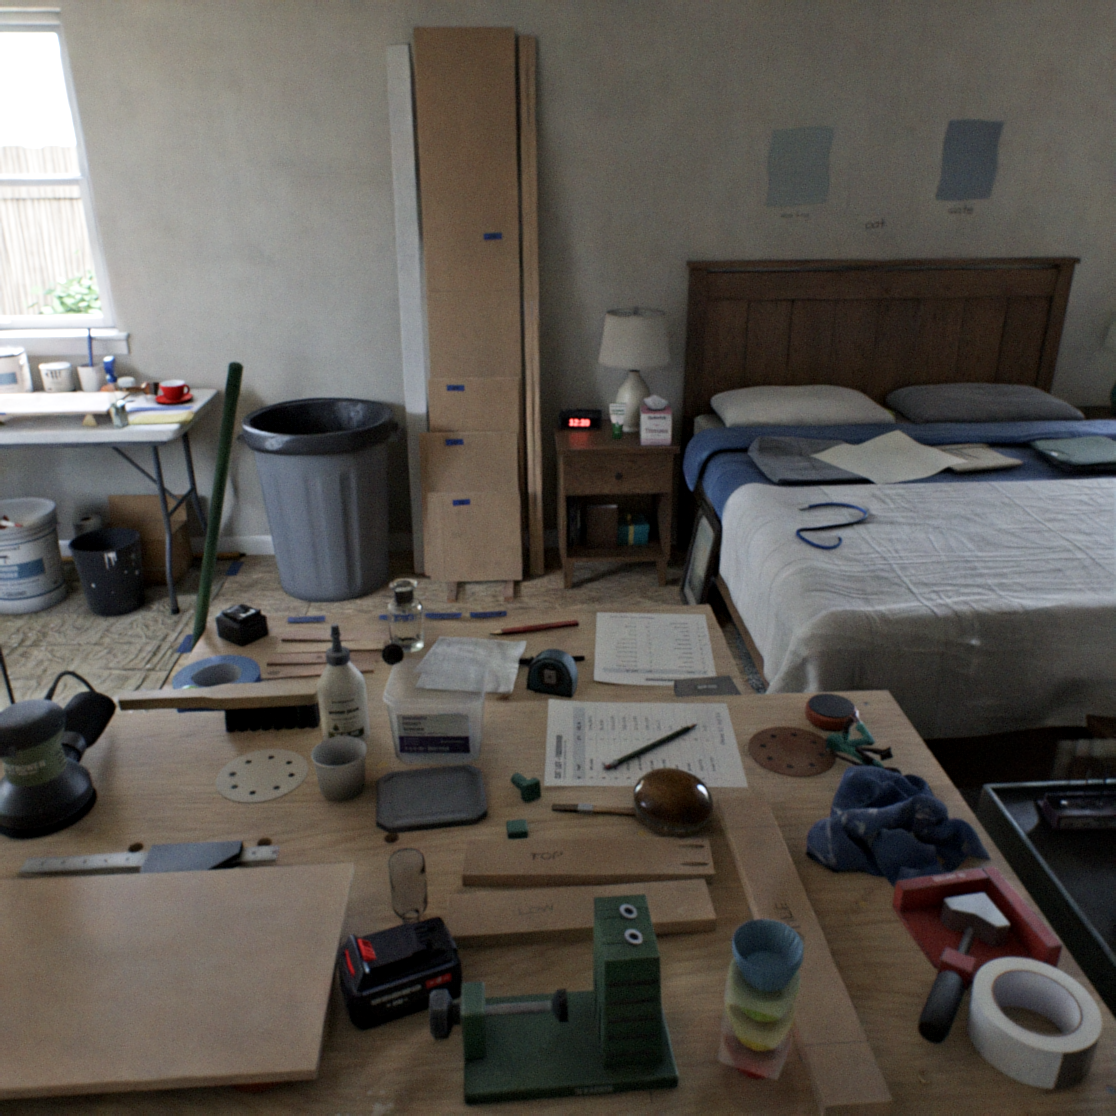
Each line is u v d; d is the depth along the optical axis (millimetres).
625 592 3935
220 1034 936
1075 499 2939
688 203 3840
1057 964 1042
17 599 3747
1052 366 4097
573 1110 903
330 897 1104
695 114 3716
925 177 3848
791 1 3584
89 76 3561
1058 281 3959
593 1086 911
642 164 3776
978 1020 954
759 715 1515
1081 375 4198
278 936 1051
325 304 3919
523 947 1084
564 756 1416
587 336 4023
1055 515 2821
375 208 3788
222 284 3868
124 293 3862
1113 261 4015
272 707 1472
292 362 4002
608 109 3694
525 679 1736
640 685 1716
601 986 907
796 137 3766
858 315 3991
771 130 3752
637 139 3740
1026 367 4114
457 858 1218
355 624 1935
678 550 4330
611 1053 917
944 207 3897
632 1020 902
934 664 2220
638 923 913
